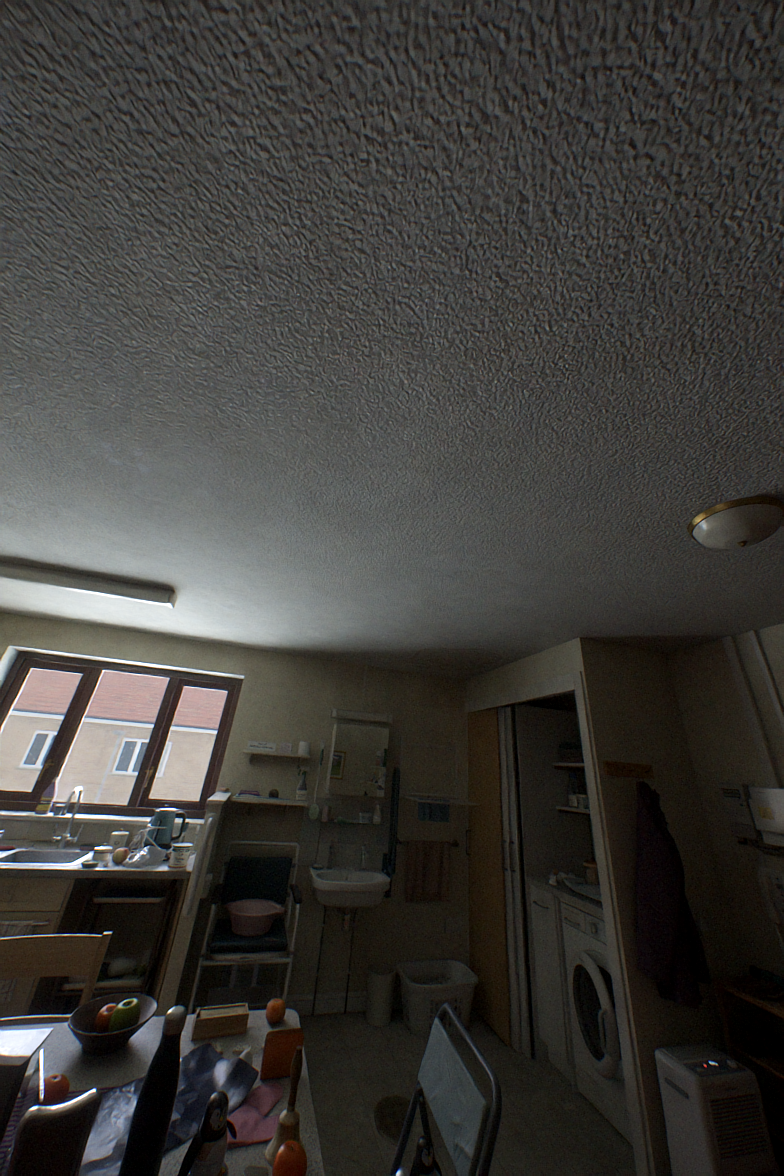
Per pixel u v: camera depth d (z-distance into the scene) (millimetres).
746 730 2225
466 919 3156
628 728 2427
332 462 1281
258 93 583
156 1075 779
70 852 2538
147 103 600
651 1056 1750
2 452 1357
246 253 769
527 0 497
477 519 1505
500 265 756
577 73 545
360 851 3127
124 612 2852
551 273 761
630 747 2375
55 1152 724
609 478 1253
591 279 765
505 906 2786
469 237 720
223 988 2193
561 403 1019
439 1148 1775
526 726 3277
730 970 2007
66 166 672
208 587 2311
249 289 827
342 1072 2170
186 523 1687
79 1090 965
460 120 592
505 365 937
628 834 2144
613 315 821
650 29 509
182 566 2078
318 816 3141
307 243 747
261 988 2242
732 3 488
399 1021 2653
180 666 3295
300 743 3233
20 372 1056
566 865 2911
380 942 2932
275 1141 851
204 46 548
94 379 1059
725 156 605
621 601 2068
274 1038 1078
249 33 535
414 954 2963
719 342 854
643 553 1634
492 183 652
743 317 806
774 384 930
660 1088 1667
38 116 621
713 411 1008
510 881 2813
